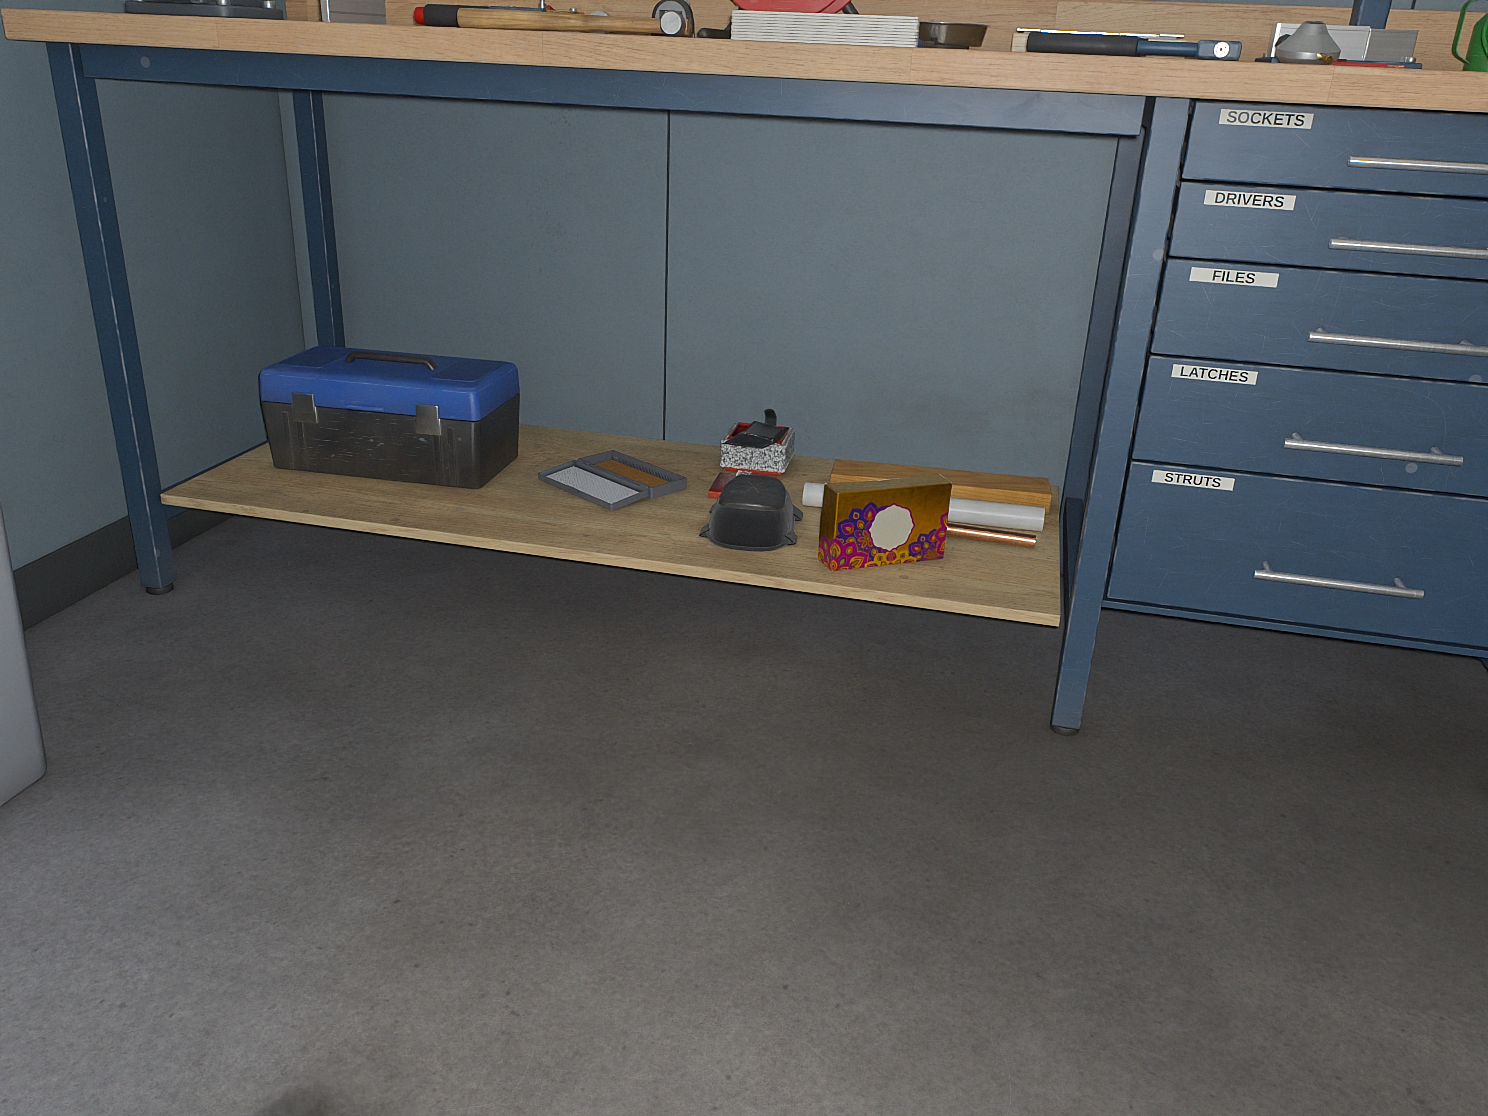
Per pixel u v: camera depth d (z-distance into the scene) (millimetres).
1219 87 1321
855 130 2092
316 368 2031
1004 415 2221
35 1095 1062
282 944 1250
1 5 1688
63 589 1934
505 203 2292
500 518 1913
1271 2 1875
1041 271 2108
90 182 1740
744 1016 1184
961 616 2061
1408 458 1423
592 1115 1067
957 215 2106
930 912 1341
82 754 1560
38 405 1846
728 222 2205
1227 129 1375
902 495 1763
